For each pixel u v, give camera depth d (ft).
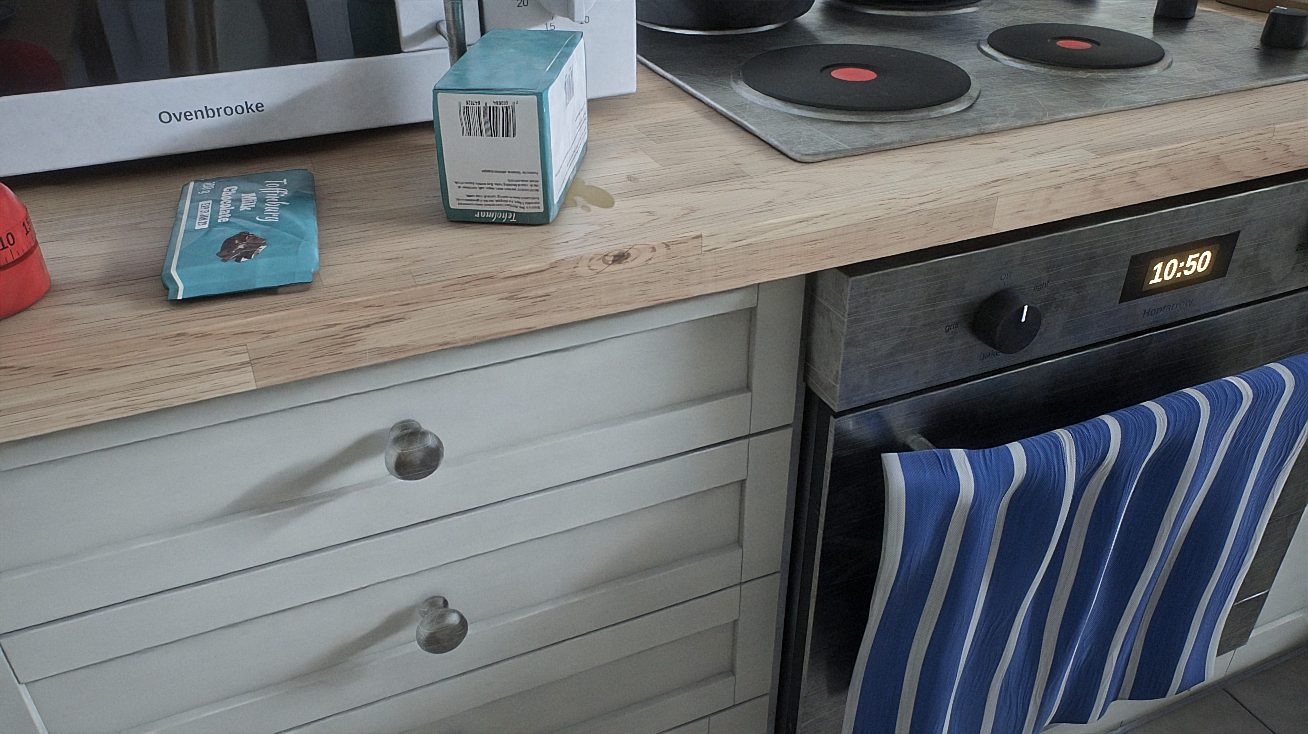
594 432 2.176
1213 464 2.628
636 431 2.222
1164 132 2.356
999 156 2.223
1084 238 2.301
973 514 2.264
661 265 1.876
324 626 2.166
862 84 2.531
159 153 2.092
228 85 2.082
